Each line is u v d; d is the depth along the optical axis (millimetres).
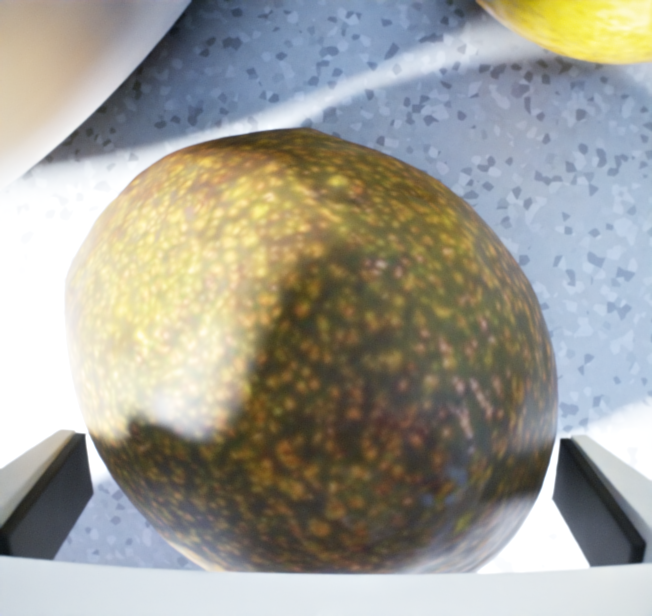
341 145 103
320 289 80
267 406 79
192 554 93
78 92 87
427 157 155
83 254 111
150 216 97
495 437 82
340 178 91
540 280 153
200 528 86
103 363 90
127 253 96
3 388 160
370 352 78
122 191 118
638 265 151
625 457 151
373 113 156
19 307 160
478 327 83
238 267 84
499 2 118
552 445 100
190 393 82
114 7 76
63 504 99
